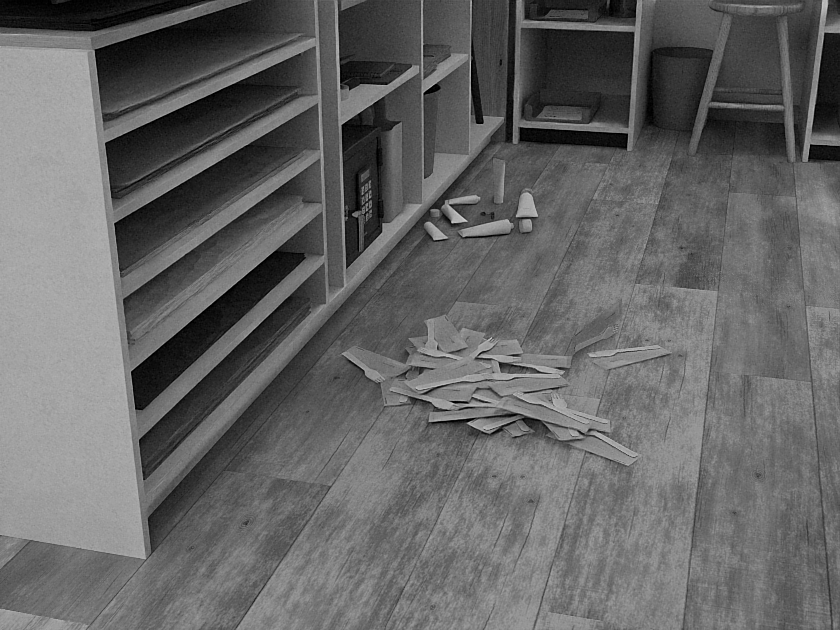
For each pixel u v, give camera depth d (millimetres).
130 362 1612
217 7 1766
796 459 1976
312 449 2015
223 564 1696
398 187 2948
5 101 1478
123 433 1630
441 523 1795
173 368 1822
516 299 2669
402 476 1928
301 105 2145
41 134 1482
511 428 2075
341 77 2695
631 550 1725
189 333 1951
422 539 1754
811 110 3730
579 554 1716
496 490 1886
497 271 2843
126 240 1714
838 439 2041
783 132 4178
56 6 1580
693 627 1556
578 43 4404
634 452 1991
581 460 1976
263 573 1674
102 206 1498
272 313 2268
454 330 2400
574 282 2770
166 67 1831
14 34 1460
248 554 1719
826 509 1828
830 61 4186
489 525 1789
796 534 1763
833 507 1834
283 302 2321
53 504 1717
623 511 1825
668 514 1817
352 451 2008
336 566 1690
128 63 1865
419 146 3003
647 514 1817
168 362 1843
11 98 1474
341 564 1694
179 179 1700
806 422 2101
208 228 1812
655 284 2756
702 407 2158
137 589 1640
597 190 3496
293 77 2225
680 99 4156
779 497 1862
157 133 1849
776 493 1874
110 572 1678
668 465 1959
